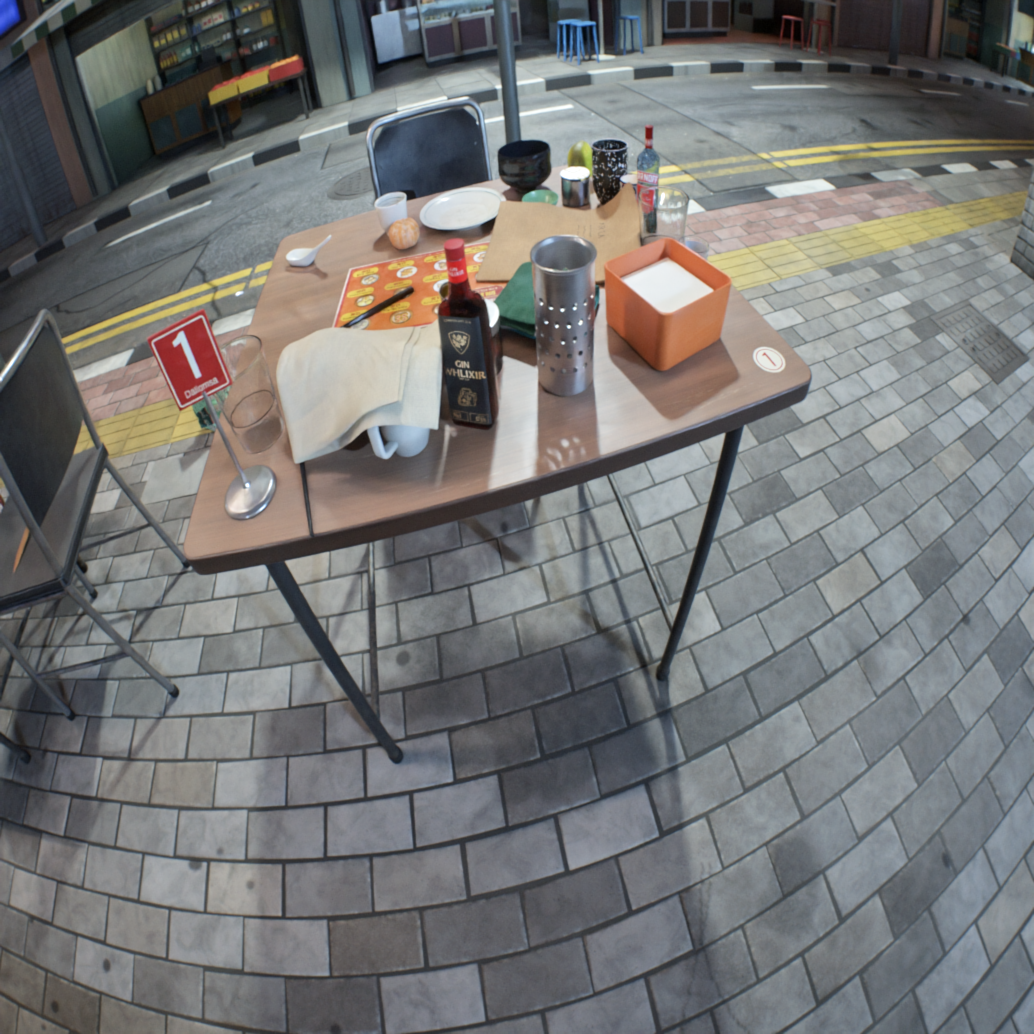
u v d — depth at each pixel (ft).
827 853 1.964
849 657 2.817
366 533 1.542
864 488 3.800
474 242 2.837
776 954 1.662
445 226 3.037
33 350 2.587
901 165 9.370
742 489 4.186
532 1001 1.855
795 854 2.049
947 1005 0.863
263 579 4.343
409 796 2.885
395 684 3.501
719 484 2.080
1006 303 5.050
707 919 1.965
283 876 2.500
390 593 4.101
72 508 3.068
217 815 2.784
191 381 1.406
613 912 2.154
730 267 6.941
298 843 2.666
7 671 2.983
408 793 2.901
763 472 4.256
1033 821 1.238
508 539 4.321
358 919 2.300
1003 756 1.697
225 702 3.463
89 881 2.247
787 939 1.699
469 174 4.849
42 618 4.082
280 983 1.966
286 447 1.833
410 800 2.864
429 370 1.572
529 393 1.841
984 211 7.309
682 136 11.765
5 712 3.192
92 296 11.008
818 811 2.179
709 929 1.918
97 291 11.183
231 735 3.255
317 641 2.099
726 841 2.271
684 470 4.492
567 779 2.815
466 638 3.704
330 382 1.663
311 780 2.997
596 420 1.684
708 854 2.248
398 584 4.156
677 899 2.109
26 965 1.566
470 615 3.854
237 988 1.906
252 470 1.724
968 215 7.248
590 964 1.959
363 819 2.781
